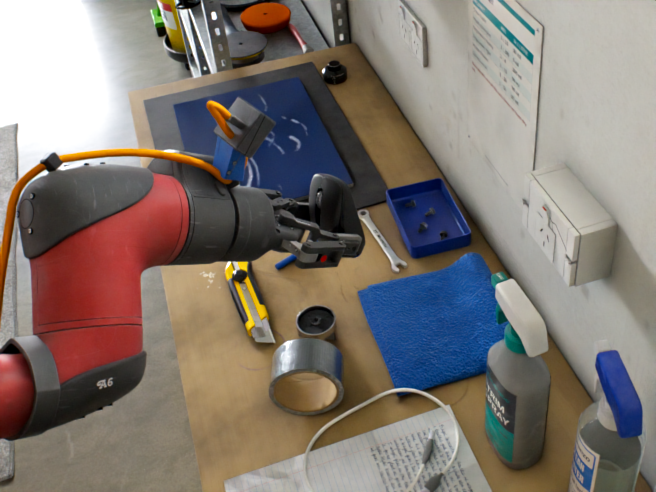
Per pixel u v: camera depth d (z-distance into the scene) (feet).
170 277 4.230
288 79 5.615
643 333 2.969
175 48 11.431
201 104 5.419
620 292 3.061
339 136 5.113
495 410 3.178
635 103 2.640
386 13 5.118
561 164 3.230
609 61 2.728
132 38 12.438
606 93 2.798
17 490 6.597
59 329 2.110
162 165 2.534
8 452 6.861
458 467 3.306
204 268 4.271
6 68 11.901
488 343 3.718
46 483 6.634
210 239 2.480
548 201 3.061
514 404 3.030
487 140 3.965
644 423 3.139
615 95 2.745
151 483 6.591
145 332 7.842
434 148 4.856
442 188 4.628
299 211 3.035
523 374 2.979
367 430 3.465
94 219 2.175
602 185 2.988
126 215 2.252
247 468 3.350
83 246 2.159
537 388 2.994
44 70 11.807
